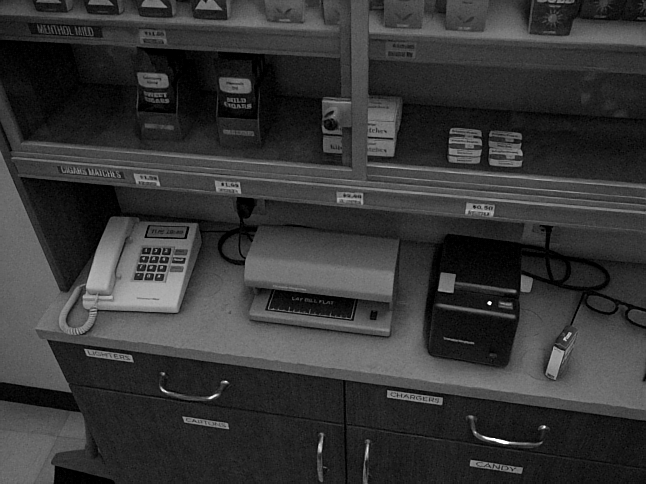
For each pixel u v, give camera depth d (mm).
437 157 1070
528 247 1360
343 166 1019
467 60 904
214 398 1259
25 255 1712
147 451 1528
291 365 1185
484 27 892
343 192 1029
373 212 1387
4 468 2038
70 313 1290
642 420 1120
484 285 1115
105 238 1324
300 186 1034
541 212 985
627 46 846
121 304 1272
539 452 1245
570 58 875
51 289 1786
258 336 1229
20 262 1735
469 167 1046
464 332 1112
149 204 1495
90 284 1265
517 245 1186
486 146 1089
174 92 1110
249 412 1337
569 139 1097
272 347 1208
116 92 1273
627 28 890
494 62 894
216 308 1286
